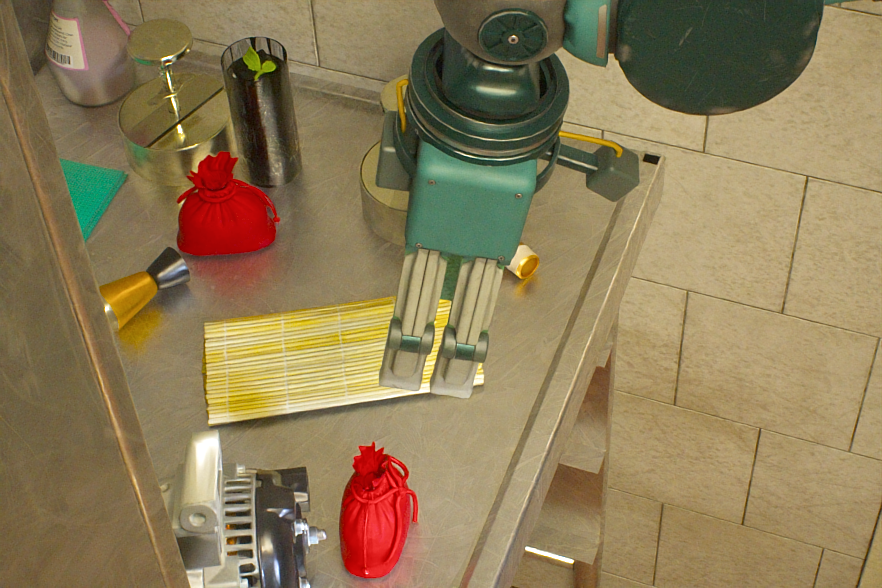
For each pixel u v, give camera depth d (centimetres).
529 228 150.9
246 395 137.8
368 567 124.6
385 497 123.5
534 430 134.2
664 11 76.1
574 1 77.7
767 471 186.7
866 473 180.4
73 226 42.1
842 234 154.8
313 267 148.6
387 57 159.5
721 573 206.0
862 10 135.2
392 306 143.6
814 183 151.3
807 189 152.2
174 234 152.1
